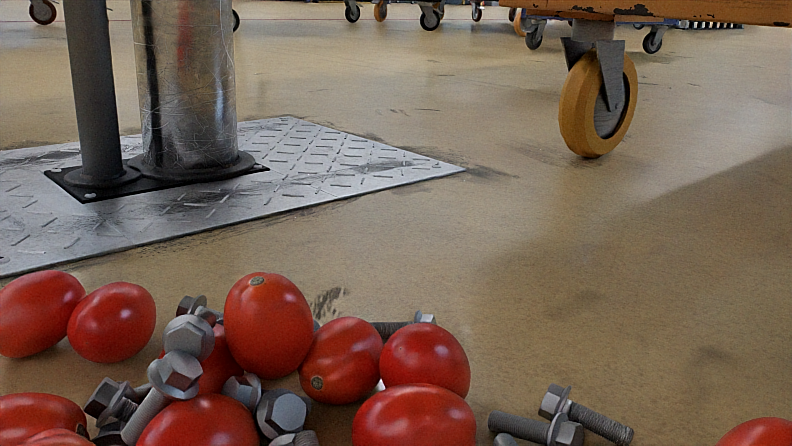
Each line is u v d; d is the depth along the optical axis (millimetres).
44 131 1019
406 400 317
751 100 1694
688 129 1264
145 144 800
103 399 321
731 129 1286
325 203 738
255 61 2021
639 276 583
